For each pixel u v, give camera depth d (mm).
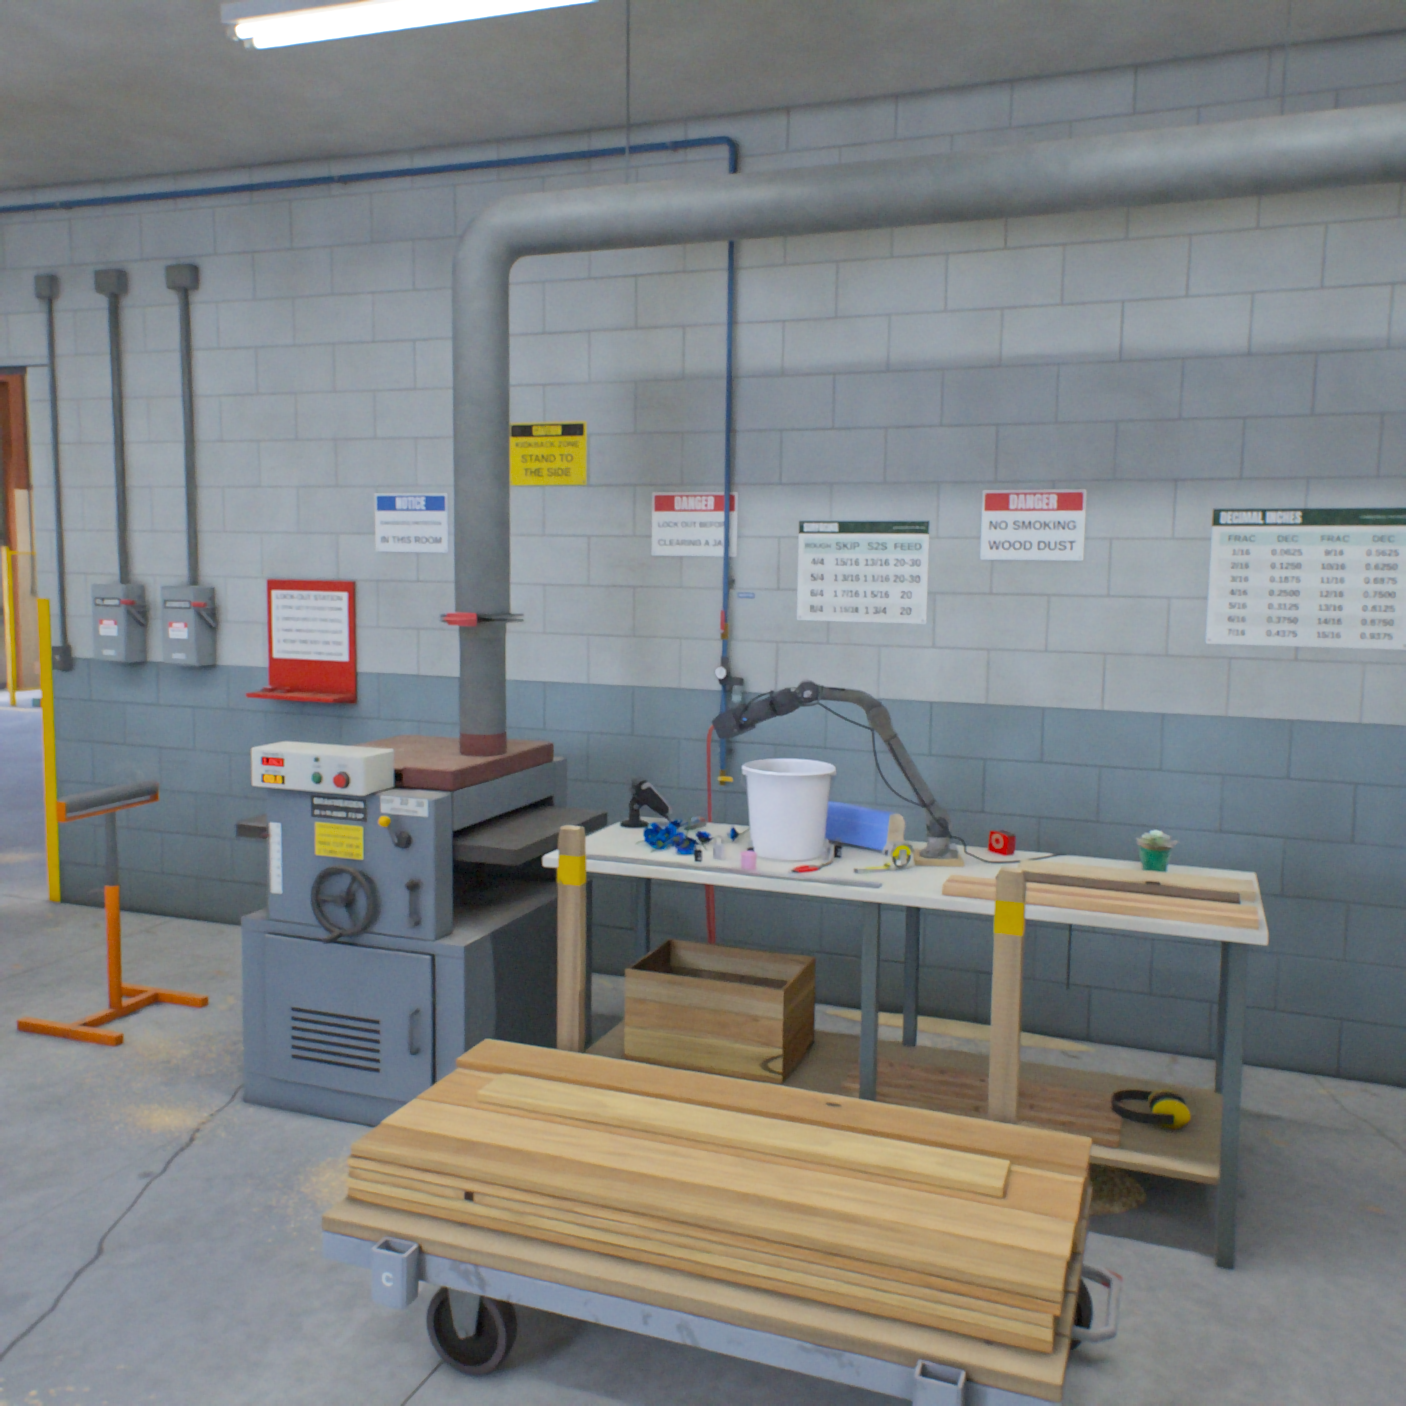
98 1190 3587
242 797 6036
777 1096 3079
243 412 5833
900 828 3929
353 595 5701
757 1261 2531
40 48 4437
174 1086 4274
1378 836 4375
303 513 5772
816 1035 4178
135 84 4744
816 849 3833
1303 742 4428
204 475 5941
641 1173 2735
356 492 5665
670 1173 2736
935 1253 2442
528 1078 3165
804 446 4941
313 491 5742
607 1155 2814
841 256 4826
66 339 6143
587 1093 3081
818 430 4916
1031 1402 2277
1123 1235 3412
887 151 4733
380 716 5729
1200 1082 4420
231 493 5898
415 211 5434
